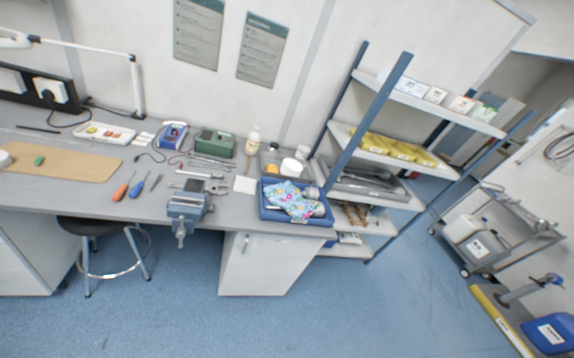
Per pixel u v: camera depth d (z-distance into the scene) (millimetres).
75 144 863
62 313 1061
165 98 1163
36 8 871
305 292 1566
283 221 897
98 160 834
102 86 1087
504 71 4562
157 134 1100
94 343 1017
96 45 974
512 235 2271
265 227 853
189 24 962
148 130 1101
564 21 2180
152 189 816
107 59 1014
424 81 1282
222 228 798
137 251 1125
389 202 1403
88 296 1133
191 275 1398
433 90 1042
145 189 805
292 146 1474
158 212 746
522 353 1737
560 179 2019
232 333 1226
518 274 2177
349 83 1230
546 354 1695
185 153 1054
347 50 1117
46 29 917
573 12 2130
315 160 1527
